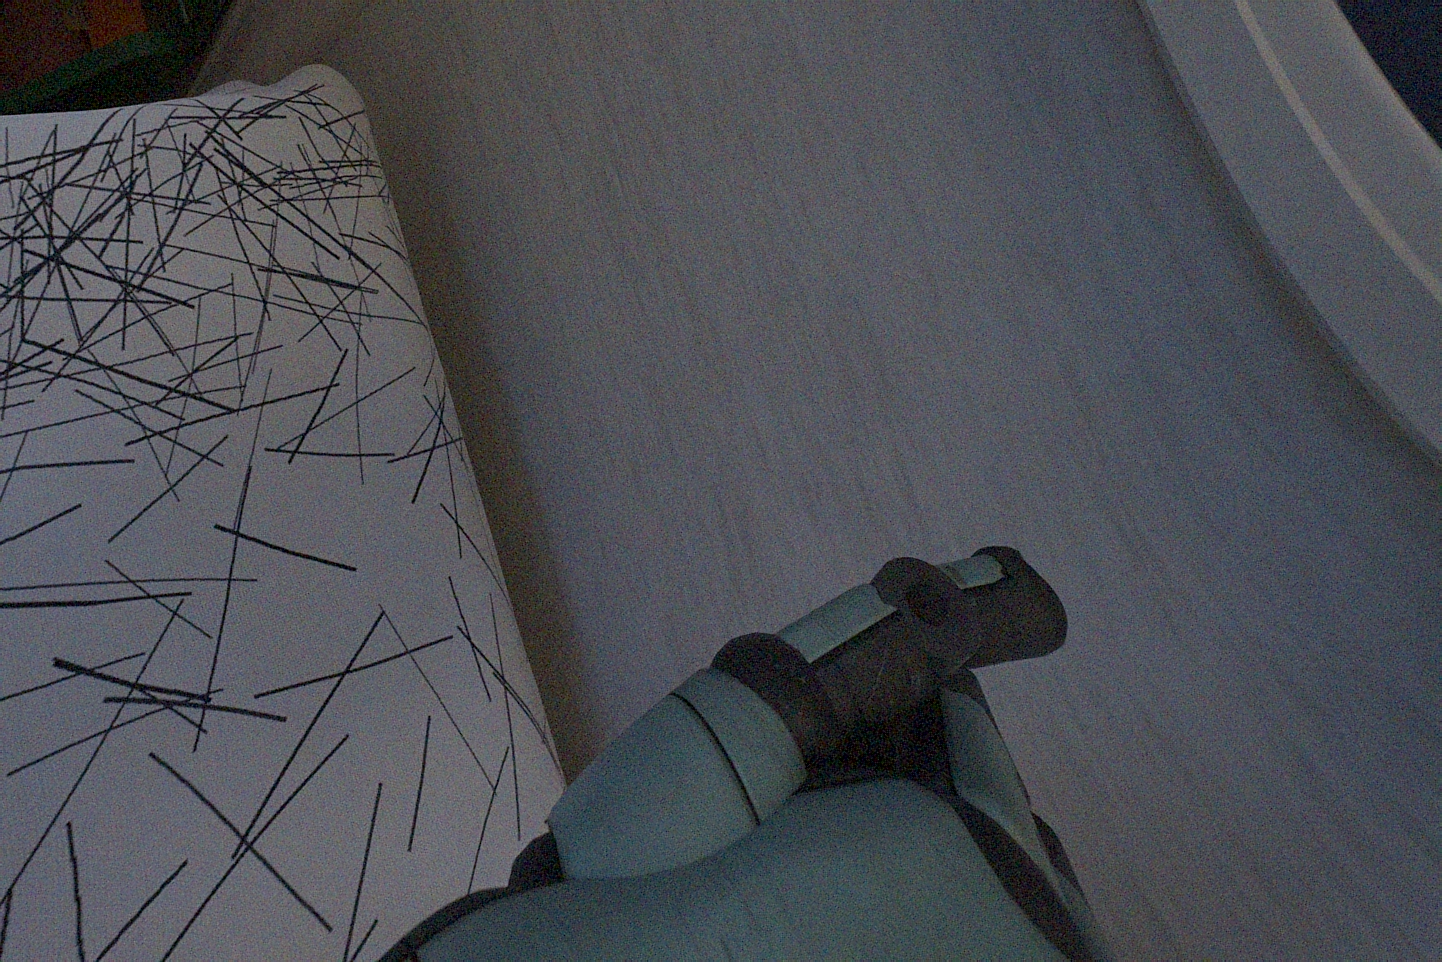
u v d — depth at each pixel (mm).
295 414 388
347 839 358
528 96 427
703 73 329
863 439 305
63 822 312
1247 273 211
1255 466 221
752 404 345
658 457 402
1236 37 188
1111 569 250
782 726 126
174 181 384
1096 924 146
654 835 111
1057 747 277
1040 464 257
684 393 378
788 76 298
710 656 402
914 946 105
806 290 311
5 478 322
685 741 121
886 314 287
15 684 311
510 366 499
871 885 108
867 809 116
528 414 493
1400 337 185
